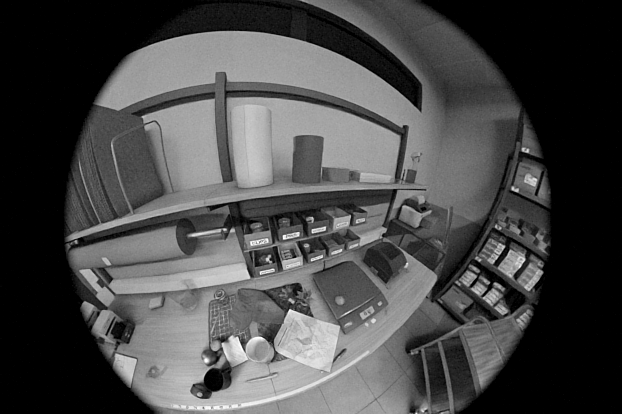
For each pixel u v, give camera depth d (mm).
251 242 464
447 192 1198
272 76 343
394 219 1157
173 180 369
